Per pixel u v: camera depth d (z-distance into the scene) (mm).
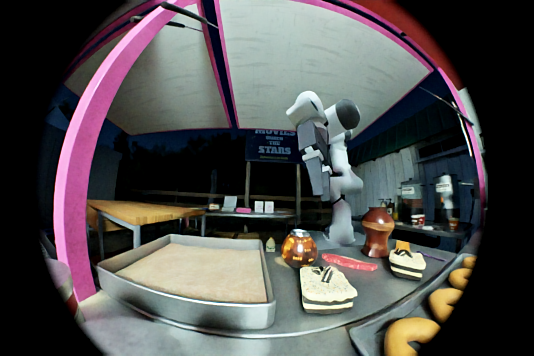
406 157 1526
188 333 86
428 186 1132
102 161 2243
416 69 340
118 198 3382
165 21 133
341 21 300
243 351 76
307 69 612
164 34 351
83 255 75
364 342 63
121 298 91
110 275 94
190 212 684
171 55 483
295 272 236
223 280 183
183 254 256
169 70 576
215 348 76
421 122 1144
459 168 621
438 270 109
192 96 824
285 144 2665
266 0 267
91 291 69
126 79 527
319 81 681
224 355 69
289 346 82
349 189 585
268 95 844
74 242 67
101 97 90
